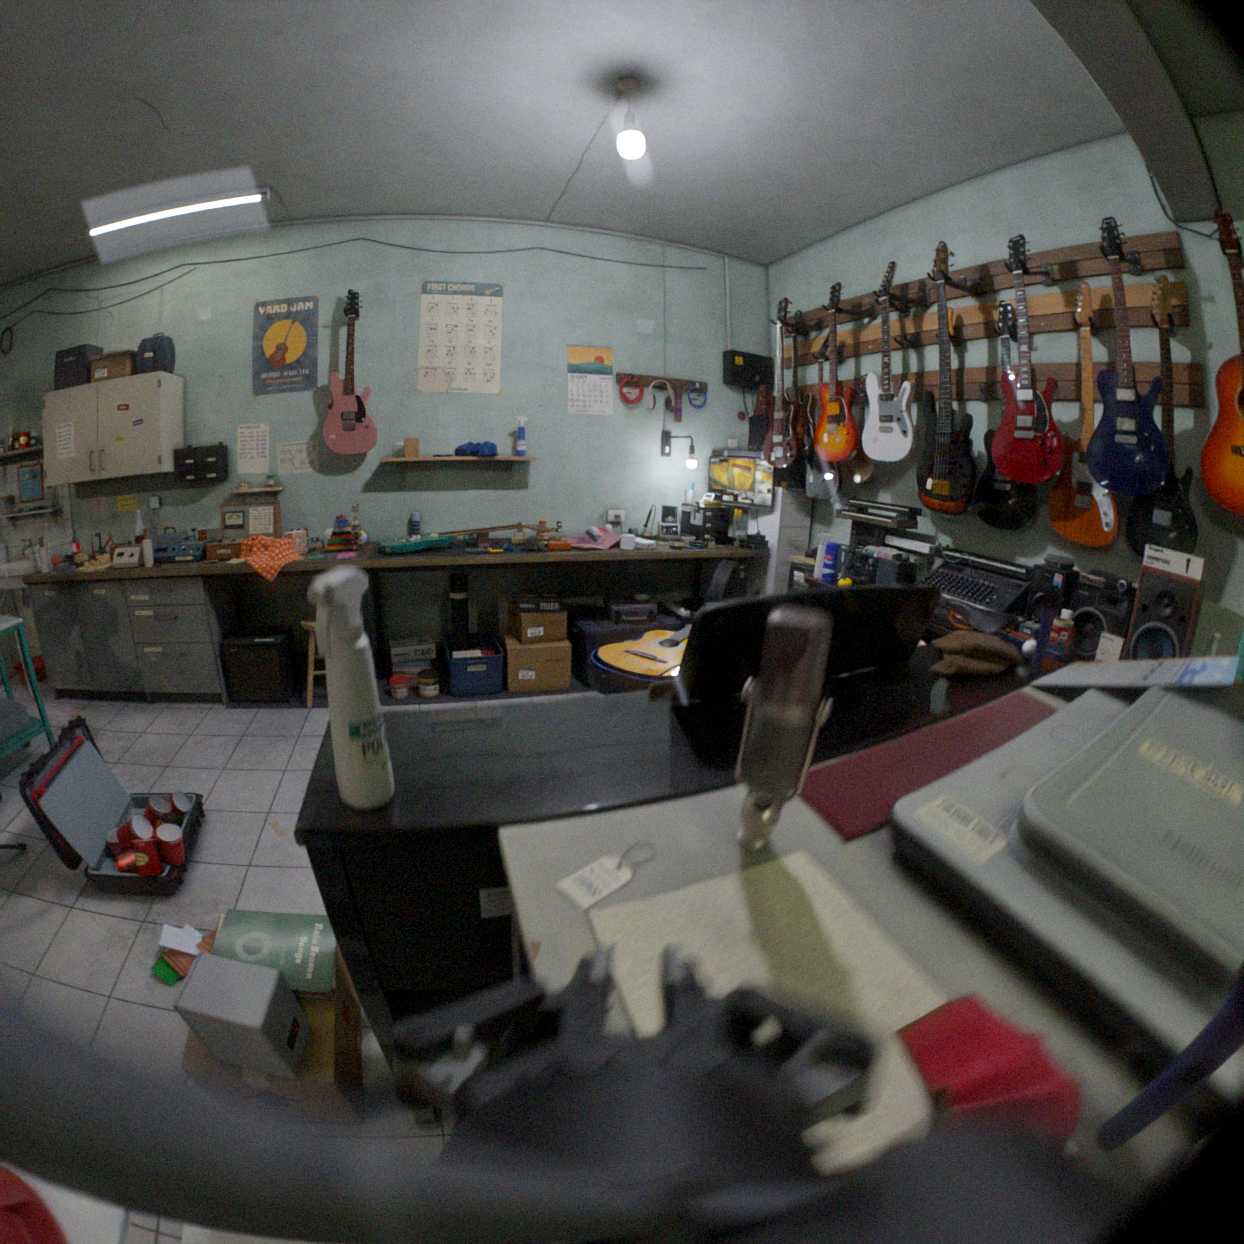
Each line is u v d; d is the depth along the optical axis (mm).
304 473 2805
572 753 584
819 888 326
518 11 991
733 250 2929
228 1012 515
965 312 1648
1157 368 799
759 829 378
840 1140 127
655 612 2907
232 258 2381
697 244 2917
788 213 2263
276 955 798
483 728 639
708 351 3164
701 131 1642
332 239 2504
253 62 1031
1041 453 1229
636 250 2905
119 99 935
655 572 3434
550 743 606
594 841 414
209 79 1041
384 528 2985
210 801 1662
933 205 1636
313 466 2807
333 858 445
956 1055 146
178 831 1228
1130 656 917
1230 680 246
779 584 3039
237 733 2196
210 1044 520
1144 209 616
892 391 1943
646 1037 100
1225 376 480
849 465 2508
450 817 462
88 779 1254
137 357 2190
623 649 1904
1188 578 701
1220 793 155
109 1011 688
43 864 1065
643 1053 91
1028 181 1079
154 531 2645
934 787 374
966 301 1638
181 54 854
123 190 1551
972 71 744
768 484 2956
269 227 2387
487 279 2770
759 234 2613
